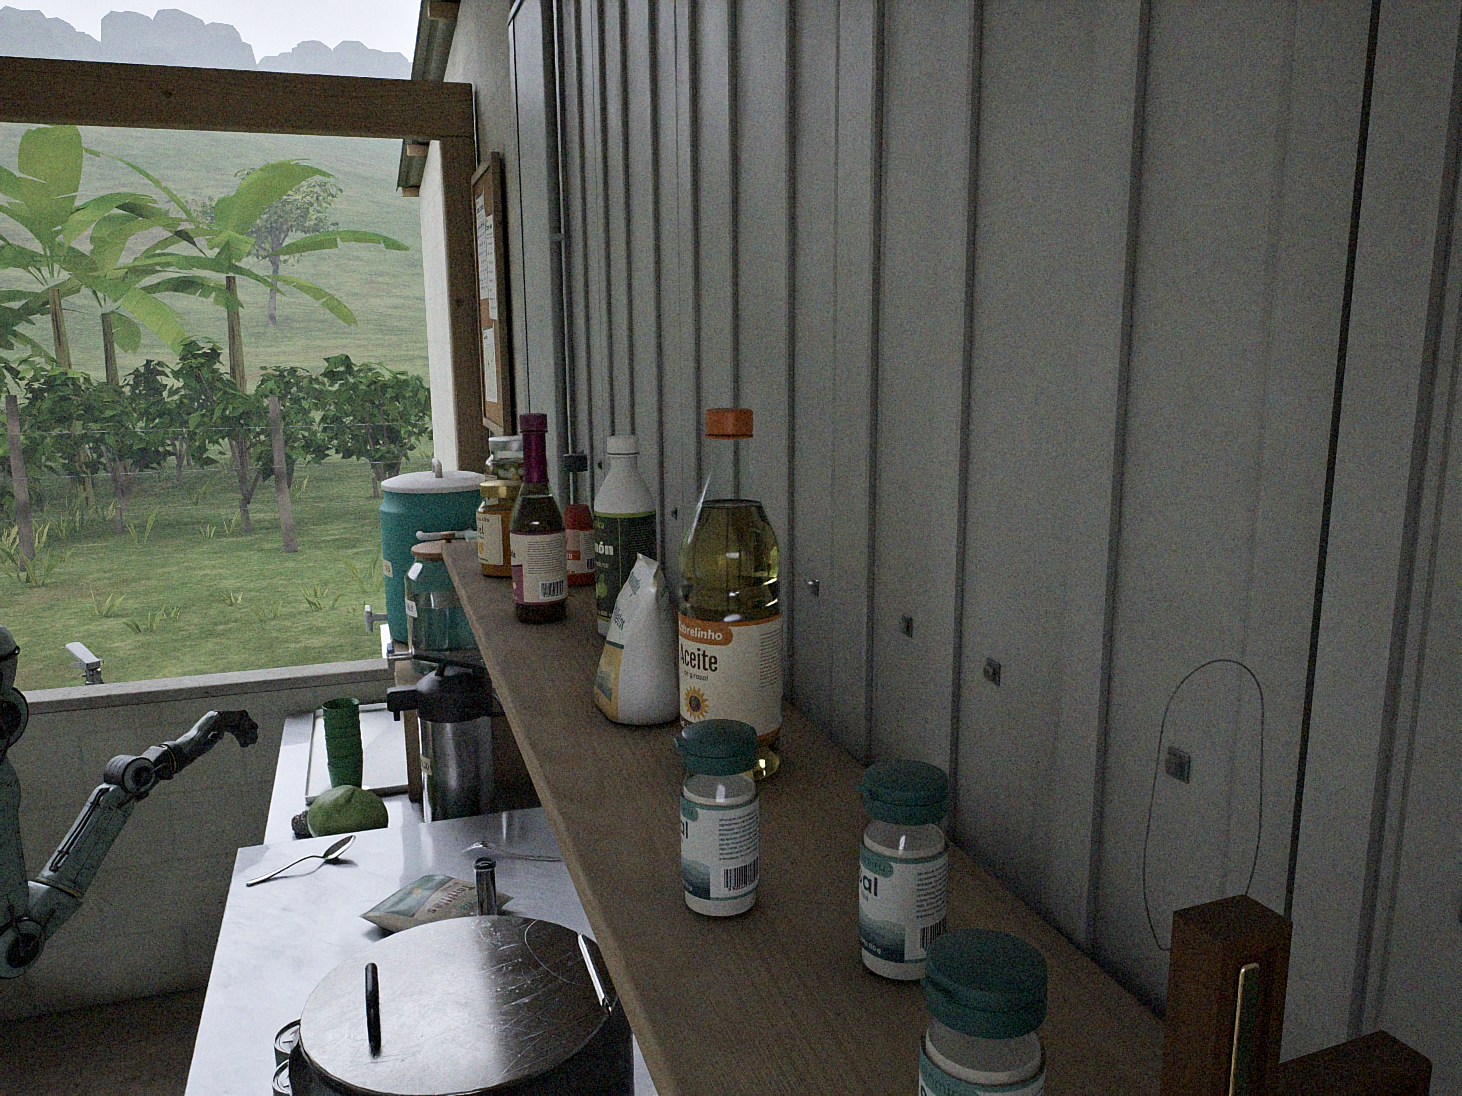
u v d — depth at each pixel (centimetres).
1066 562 60.7
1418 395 39.4
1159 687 54.2
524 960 115.7
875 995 55.6
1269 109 45.4
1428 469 39.8
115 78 274.6
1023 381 63.5
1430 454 39.7
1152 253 52.6
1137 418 54.4
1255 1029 24.4
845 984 56.6
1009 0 62.3
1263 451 46.9
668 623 94.0
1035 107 60.6
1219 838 51.0
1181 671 52.6
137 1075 283.8
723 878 62.0
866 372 81.2
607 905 64.5
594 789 80.9
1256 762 48.5
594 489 183.6
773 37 95.9
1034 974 38.8
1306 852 45.2
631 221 147.8
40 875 199.8
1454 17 37.0
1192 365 50.6
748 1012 54.3
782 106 93.0
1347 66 41.8
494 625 126.2
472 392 314.2
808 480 95.1
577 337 188.7
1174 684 53.2
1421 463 40.0
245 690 309.9
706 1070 50.1
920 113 72.6
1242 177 47.0
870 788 55.5
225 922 183.0
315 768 273.0
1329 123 42.7
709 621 78.7
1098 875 59.9
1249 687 48.6
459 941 119.4
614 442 117.2
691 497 126.8
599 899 65.2
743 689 79.5
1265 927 23.7
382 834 214.6
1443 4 37.2
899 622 79.3
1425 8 37.8
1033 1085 39.0
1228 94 47.4
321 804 223.0
